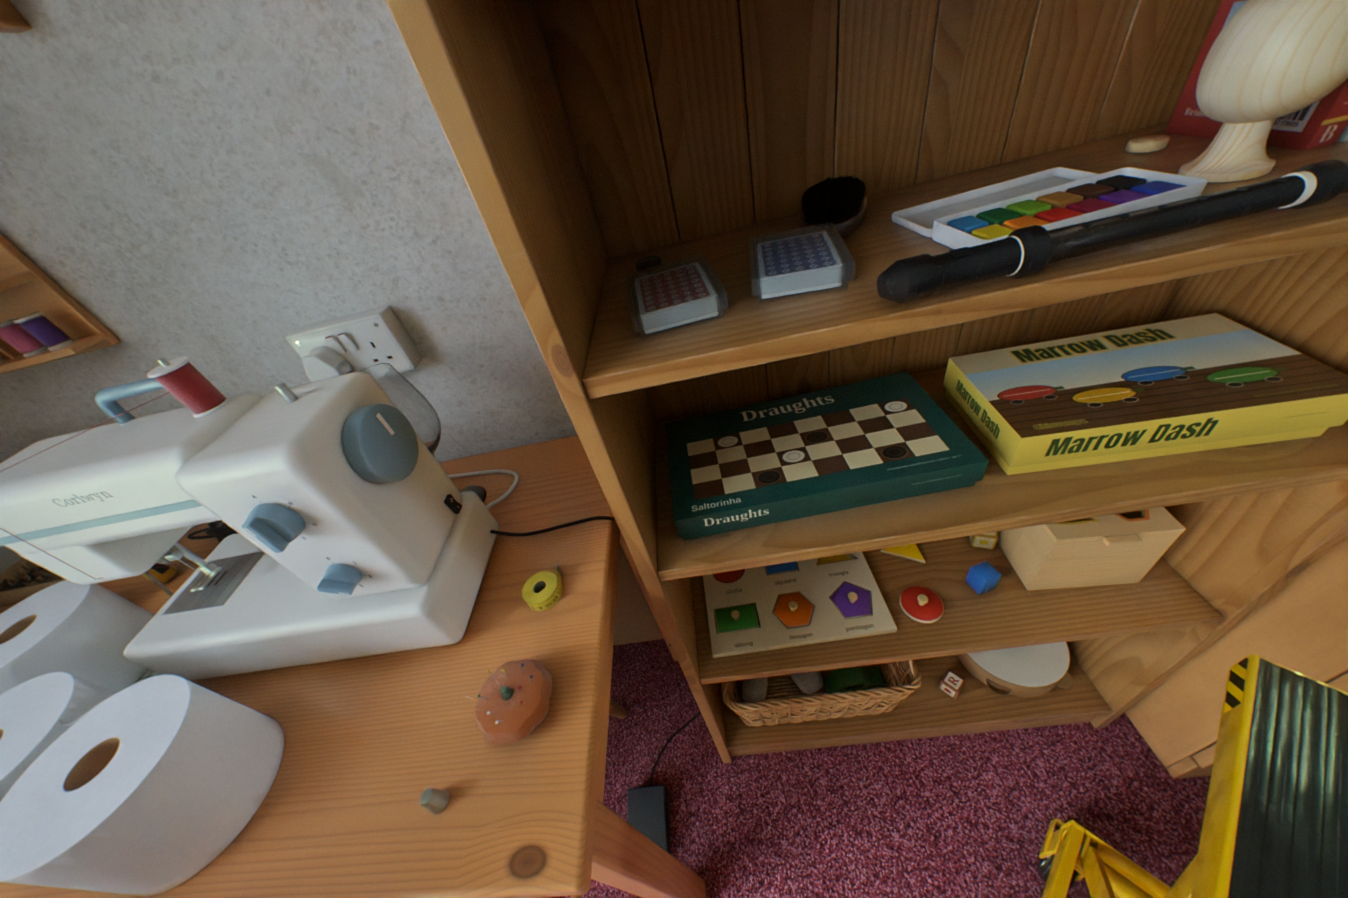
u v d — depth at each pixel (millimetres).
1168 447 465
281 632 456
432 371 682
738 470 538
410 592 451
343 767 420
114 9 421
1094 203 335
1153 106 463
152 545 458
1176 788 801
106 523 389
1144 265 290
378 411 388
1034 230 286
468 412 733
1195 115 421
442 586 463
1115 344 529
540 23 411
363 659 505
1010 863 778
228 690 514
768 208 517
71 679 432
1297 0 281
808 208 435
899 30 420
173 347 645
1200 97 334
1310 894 310
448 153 501
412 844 362
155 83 456
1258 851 328
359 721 451
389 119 480
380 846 366
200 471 340
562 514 608
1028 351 554
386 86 462
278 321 624
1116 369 499
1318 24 278
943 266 293
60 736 386
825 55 430
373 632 456
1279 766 357
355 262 575
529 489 663
